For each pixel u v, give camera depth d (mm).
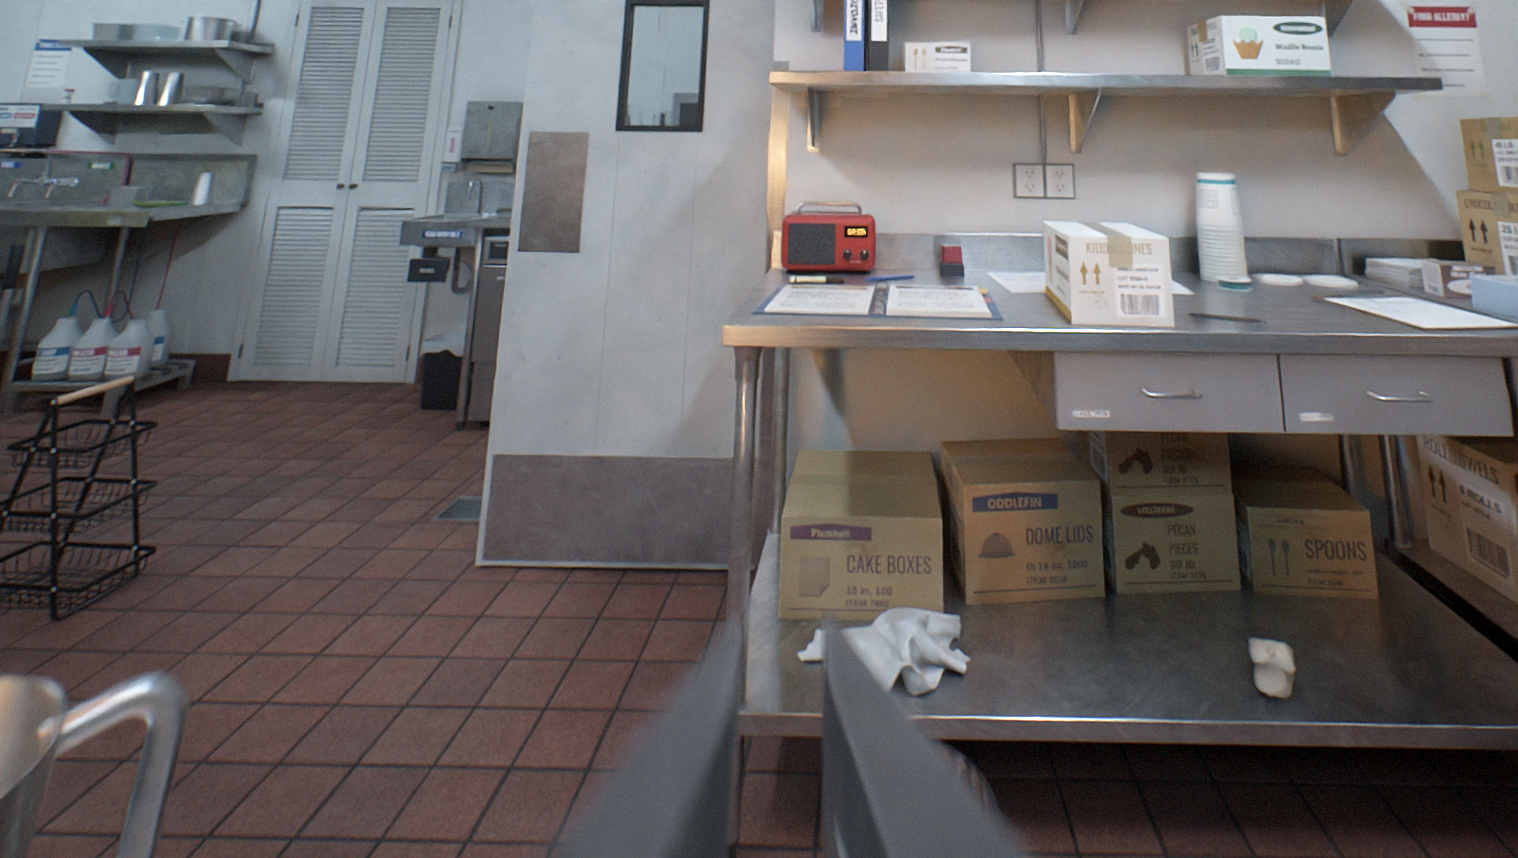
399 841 1313
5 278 1956
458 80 4108
